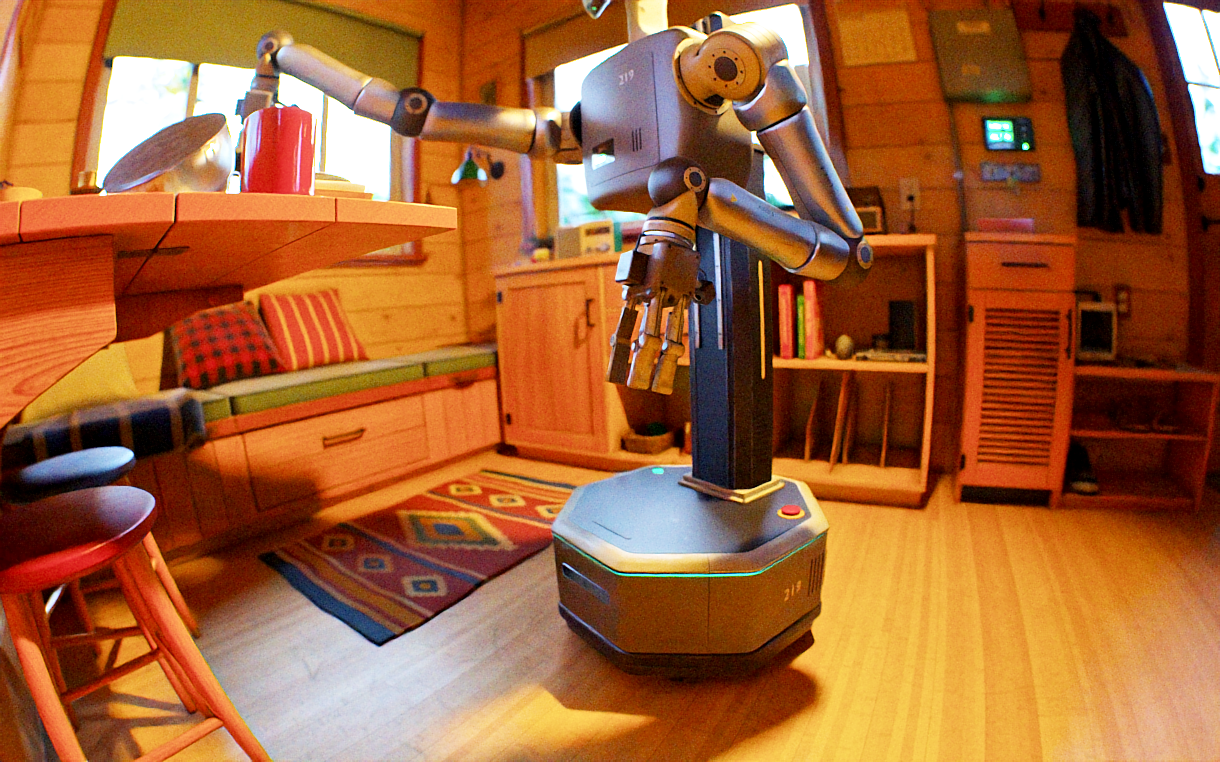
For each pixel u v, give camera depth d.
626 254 0.582
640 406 2.091
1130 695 0.482
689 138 0.708
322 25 1.810
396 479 1.861
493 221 2.635
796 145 0.655
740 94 0.639
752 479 0.953
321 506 1.583
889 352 1.431
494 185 2.596
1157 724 0.395
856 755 0.582
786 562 0.770
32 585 0.249
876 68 1.560
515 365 2.123
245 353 1.564
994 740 0.528
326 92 0.745
